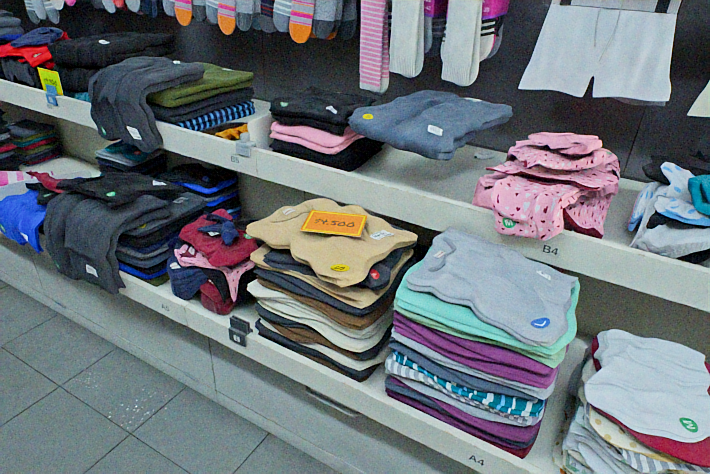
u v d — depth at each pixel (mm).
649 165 1056
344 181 1113
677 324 1071
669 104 1159
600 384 808
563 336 776
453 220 1013
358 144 1233
